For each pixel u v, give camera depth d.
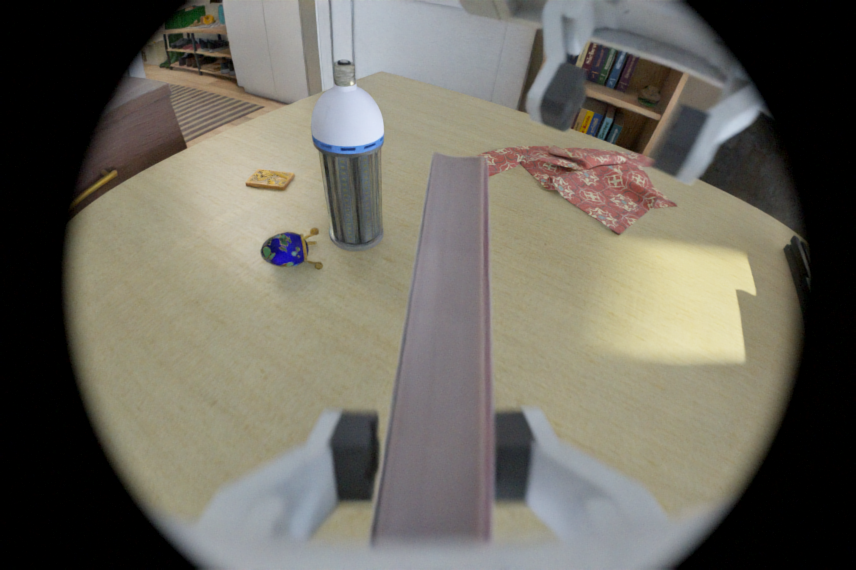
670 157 0.093
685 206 0.566
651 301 0.390
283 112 0.635
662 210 0.543
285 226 0.407
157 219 0.392
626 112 1.154
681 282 0.421
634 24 0.109
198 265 0.350
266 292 0.337
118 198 0.414
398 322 0.331
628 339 0.347
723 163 0.944
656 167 0.103
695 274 0.437
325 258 0.378
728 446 0.271
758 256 0.494
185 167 0.476
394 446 0.075
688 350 0.345
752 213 0.599
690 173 0.093
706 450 0.269
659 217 0.525
